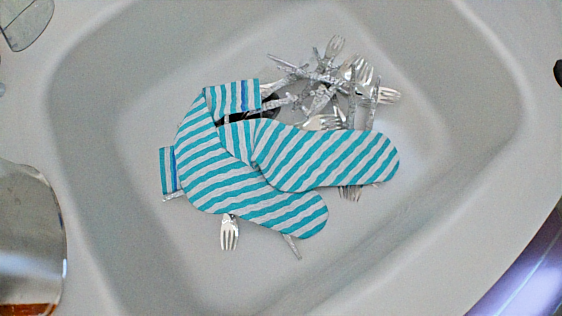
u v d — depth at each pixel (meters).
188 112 0.491
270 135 0.443
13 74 0.327
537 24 0.329
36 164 0.288
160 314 0.311
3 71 0.331
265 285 0.443
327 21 0.558
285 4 0.542
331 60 0.497
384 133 0.499
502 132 0.336
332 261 0.425
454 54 0.393
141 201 0.464
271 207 0.443
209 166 0.446
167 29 0.434
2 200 0.188
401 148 0.492
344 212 0.469
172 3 0.398
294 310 0.296
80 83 0.389
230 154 0.453
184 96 0.524
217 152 0.454
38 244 0.223
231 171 0.445
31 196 0.235
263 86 0.522
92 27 0.343
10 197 0.201
